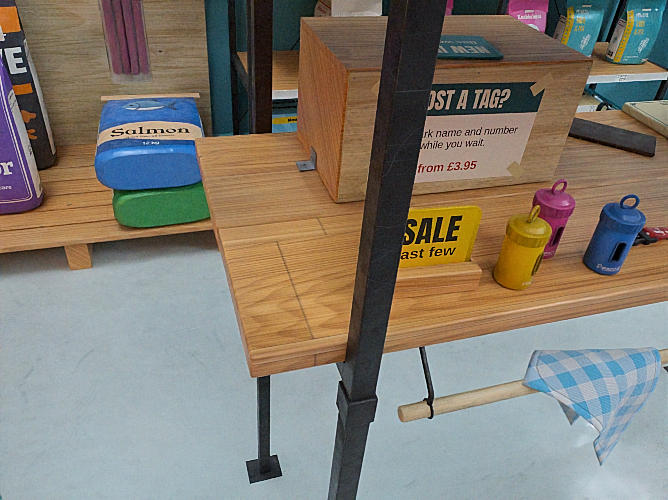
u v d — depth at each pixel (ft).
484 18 2.555
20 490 4.230
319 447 4.699
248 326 1.658
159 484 4.344
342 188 2.180
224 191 2.243
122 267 6.354
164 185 5.971
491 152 2.288
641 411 5.240
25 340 5.400
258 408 3.983
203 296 6.067
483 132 2.215
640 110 3.125
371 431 4.860
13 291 5.923
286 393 5.118
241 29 7.502
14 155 5.903
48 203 6.511
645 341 5.993
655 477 4.697
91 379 5.090
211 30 7.398
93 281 6.134
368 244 1.349
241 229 2.045
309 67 2.331
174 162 5.842
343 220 2.138
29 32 6.692
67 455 4.483
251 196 2.228
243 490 4.353
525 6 7.321
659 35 9.573
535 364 1.945
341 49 2.059
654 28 7.994
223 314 5.870
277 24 7.600
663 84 8.274
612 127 2.974
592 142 2.862
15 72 6.307
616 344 5.925
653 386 2.026
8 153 5.865
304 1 7.523
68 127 7.490
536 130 2.290
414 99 1.120
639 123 3.105
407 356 5.582
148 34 7.089
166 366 5.269
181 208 6.207
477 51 2.113
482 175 2.348
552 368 1.928
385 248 1.342
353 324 1.547
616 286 1.933
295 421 4.886
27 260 6.335
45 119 6.806
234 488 4.361
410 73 1.083
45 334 5.479
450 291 1.835
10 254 6.397
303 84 2.455
